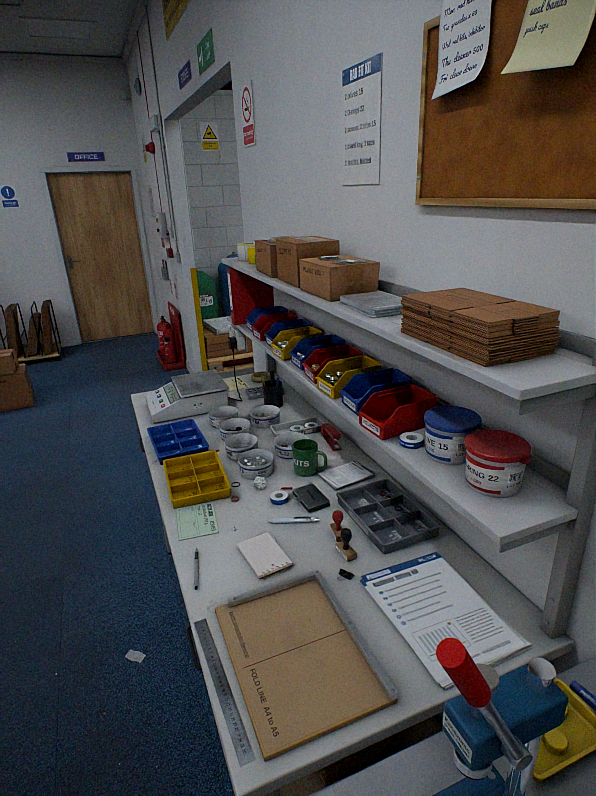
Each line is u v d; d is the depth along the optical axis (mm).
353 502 1448
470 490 946
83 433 4006
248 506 1457
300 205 1862
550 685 585
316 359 1563
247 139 2264
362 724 856
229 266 2241
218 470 1643
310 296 1388
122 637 2147
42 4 3929
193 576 1201
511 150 913
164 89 3842
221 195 5788
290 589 1133
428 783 768
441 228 1149
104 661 2040
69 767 1667
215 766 1651
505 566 1155
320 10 1474
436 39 1039
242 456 1650
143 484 3269
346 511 1405
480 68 920
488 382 779
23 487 3294
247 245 2090
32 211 5737
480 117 967
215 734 1749
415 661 964
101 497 3148
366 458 1684
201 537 1335
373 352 1550
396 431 1149
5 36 4662
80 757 1695
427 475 1000
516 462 888
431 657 962
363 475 1566
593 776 768
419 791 759
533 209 906
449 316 868
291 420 1982
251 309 2171
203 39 2622
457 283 1133
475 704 458
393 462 1558
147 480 3312
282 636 1016
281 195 2019
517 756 535
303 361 1585
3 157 5465
